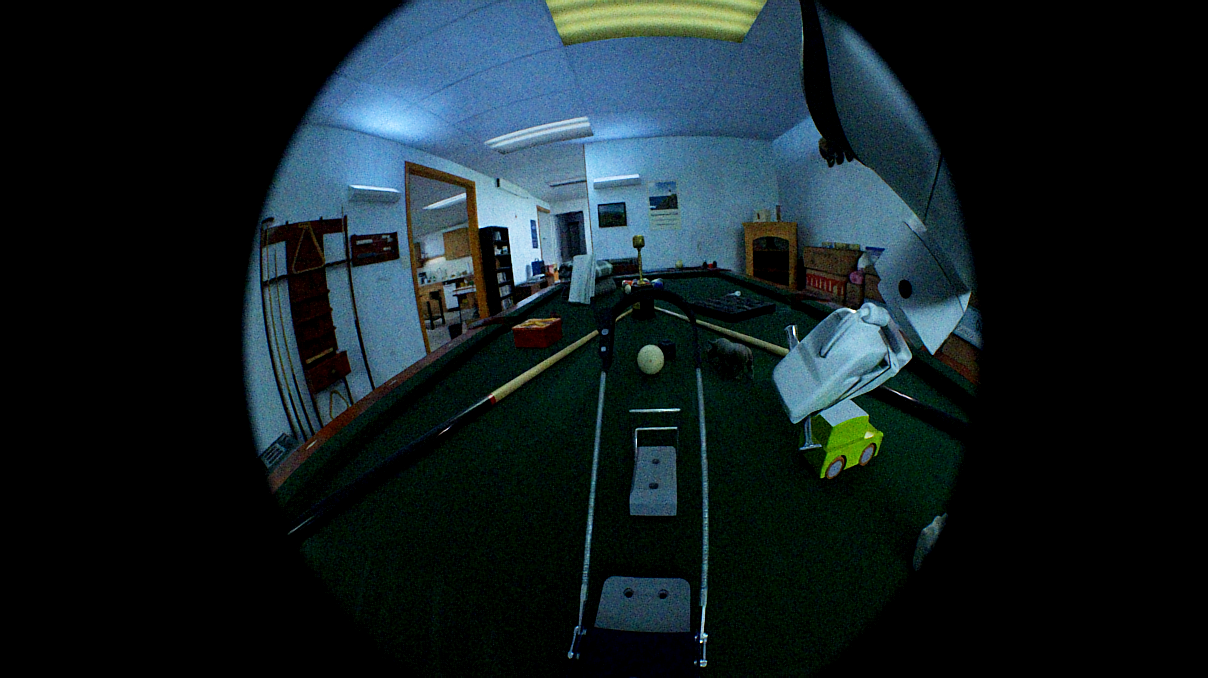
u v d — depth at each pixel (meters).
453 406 0.535
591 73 1.708
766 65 1.411
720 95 2.050
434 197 4.154
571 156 3.744
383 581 0.164
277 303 0.851
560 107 2.221
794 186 2.827
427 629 0.134
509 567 0.217
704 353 0.680
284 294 0.914
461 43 1.001
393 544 0.214
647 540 0.243
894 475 0.212
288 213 0.840
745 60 1.414
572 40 1.265
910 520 0.145
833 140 0.117
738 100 2.100
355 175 1.454
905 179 0.073
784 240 2.797
